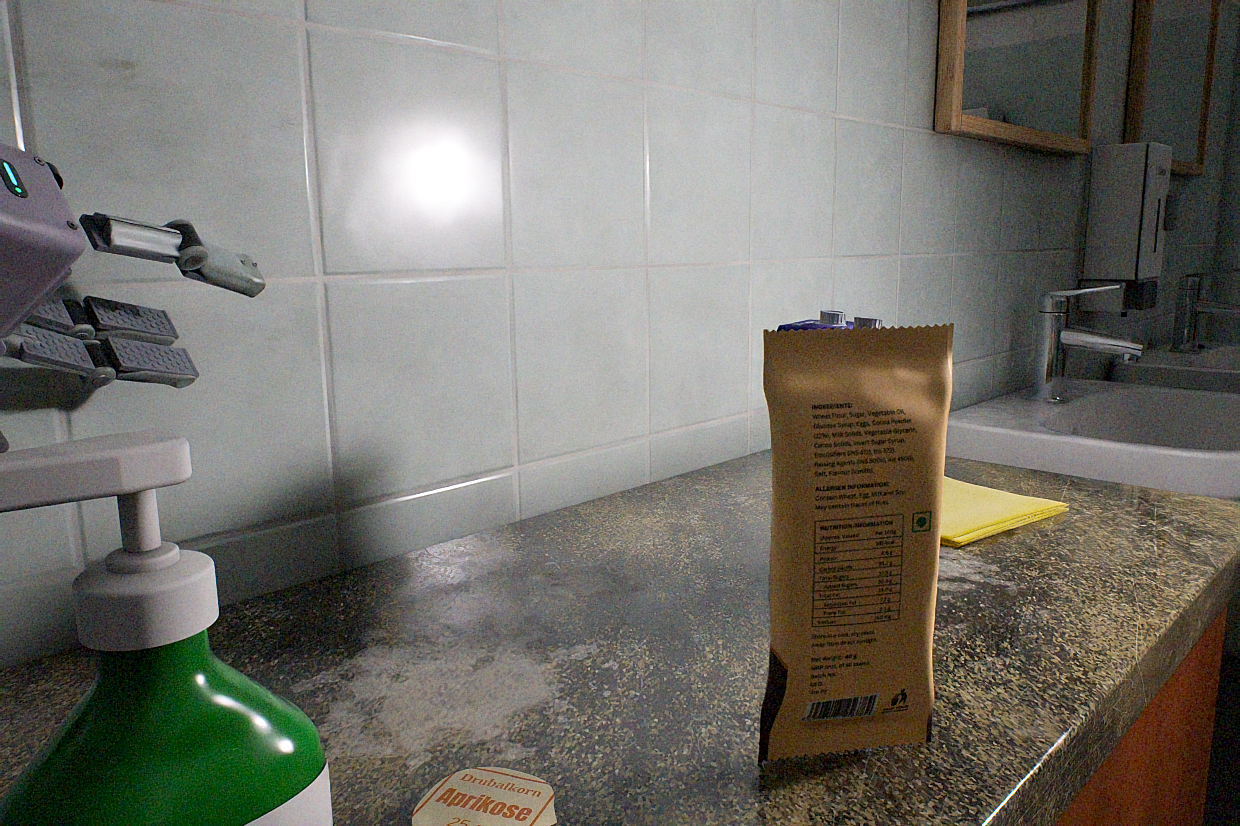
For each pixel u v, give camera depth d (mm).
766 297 911
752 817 337
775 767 368
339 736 396
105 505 494
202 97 505
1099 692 427
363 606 538
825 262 982
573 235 715
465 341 653
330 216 568
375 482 613
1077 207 1517
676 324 817
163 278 502
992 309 1315
